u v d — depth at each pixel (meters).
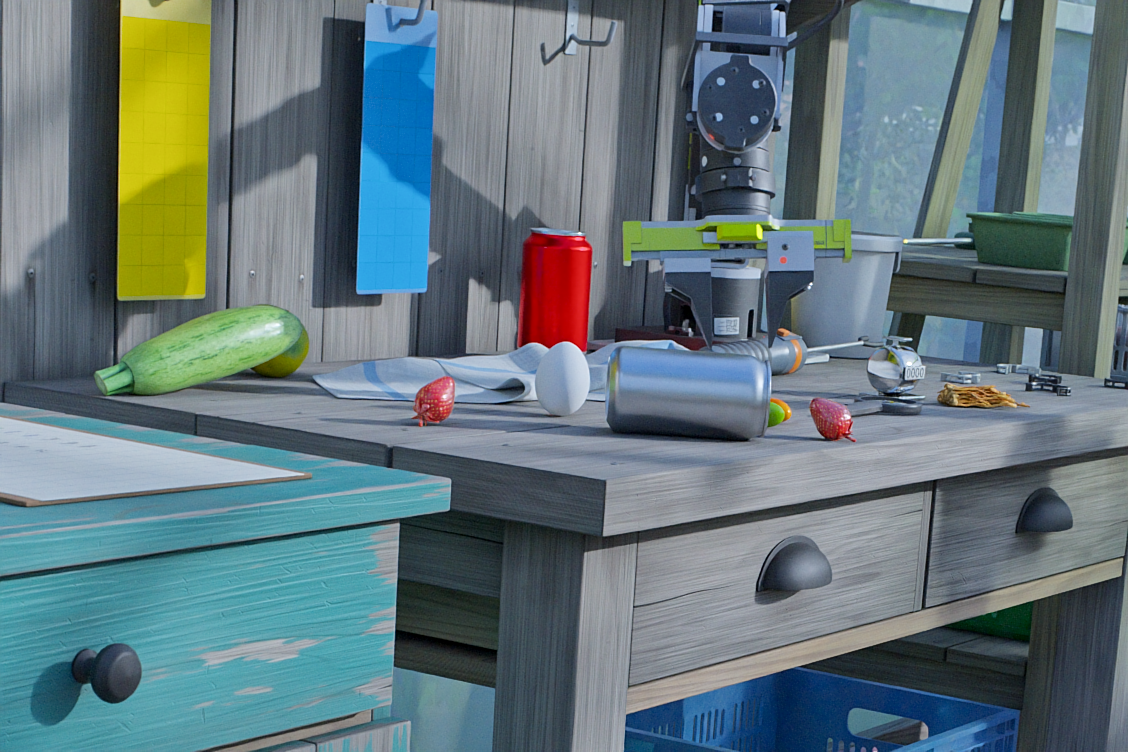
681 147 2.767
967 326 3.779
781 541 2.051
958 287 2.900
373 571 1.662
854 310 2.751
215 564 1.532
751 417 1.981
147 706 1.504
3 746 1.412
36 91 1.982
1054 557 2.526
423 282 2.384
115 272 2.093
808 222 2.134
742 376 1.976
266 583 1.574
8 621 1.398
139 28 2.023
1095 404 2.503
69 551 1.408
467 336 2.505
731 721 2.822
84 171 2.039
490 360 2.333
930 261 2.923
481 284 2.509
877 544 2.197
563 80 2.562
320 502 1.582
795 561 2.044
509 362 2.342
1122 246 2.825
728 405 1.974
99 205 2.060
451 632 1.974
